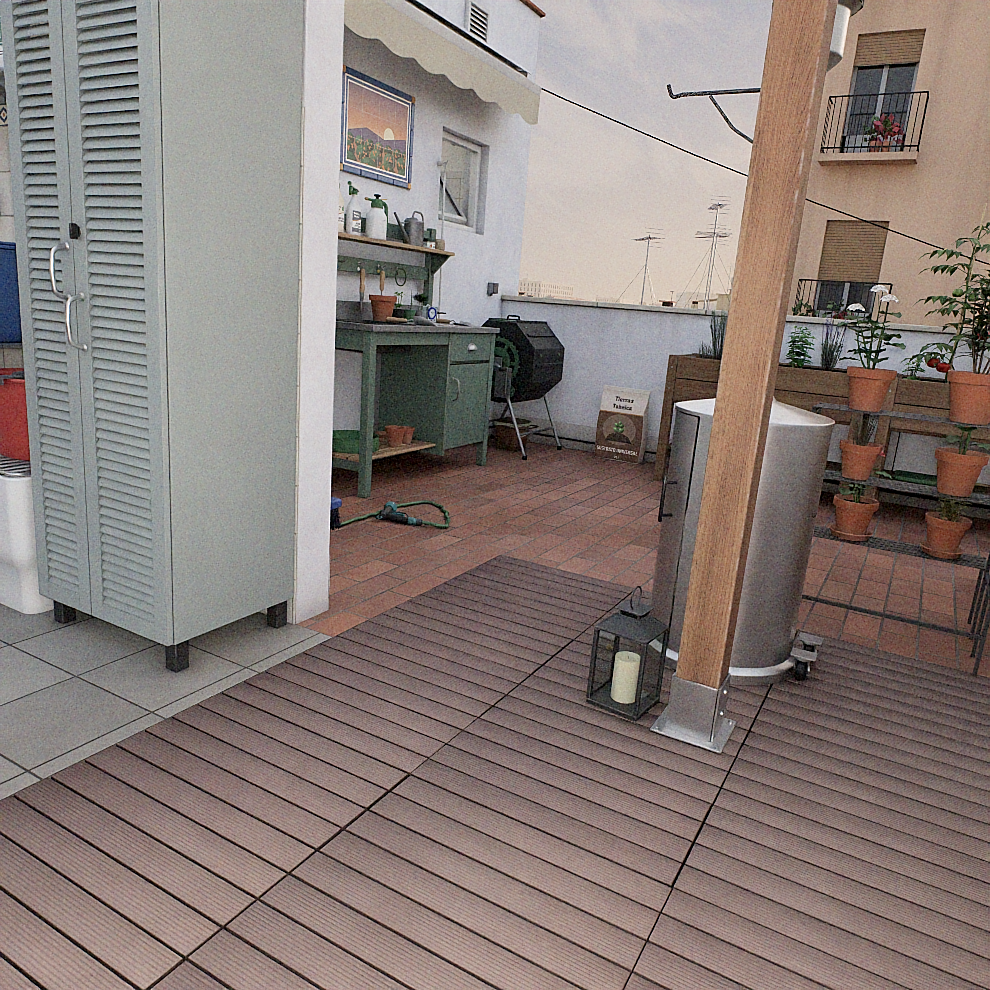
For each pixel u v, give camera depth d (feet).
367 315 14.785
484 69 15.463
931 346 15.219
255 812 5.099
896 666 8.128
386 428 14.279
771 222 5.463
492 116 17.742
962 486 8.448
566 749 6.120
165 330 6.048
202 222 6.153
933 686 7.731
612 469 17.212
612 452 18.281
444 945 4.167
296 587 7.905
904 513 15.175
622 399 18.049
